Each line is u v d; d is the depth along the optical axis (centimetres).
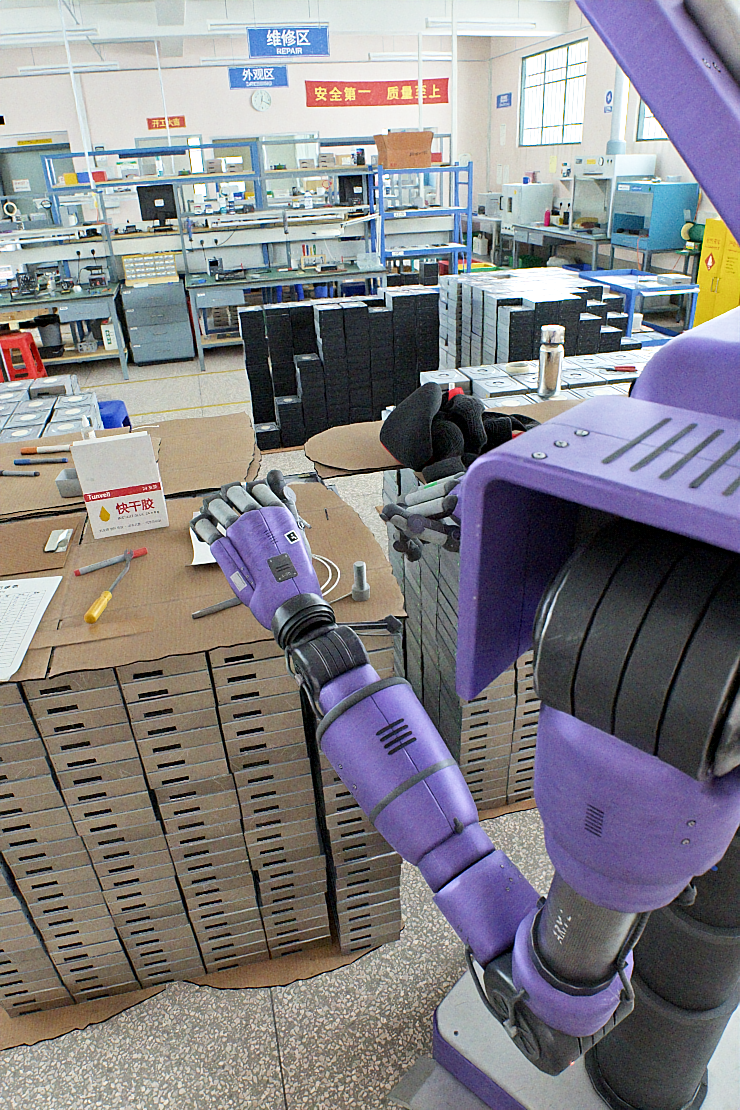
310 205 645.6
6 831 124.6
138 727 120.3
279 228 657.9
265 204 654.1
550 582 41.2
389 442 163.4
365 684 89.2
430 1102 120.7
